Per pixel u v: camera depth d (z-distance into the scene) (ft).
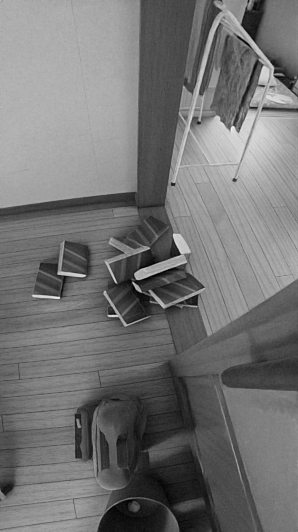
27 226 4.442
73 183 4.154
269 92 6.727
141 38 2.058
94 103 2.883
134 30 2.155
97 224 4.493
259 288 4.029
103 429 2.007
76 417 2.568
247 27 8.341
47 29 2.030
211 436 1.988
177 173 5.140
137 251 3.637
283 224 4.636
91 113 3.010
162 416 3.154
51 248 4.249
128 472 1.895
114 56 2.373
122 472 1.872
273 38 7.891
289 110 6.679
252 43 2.583
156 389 3.314
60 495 2.649
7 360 3.406
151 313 3.799
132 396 3.263
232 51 3.514
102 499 2.650
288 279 4.117
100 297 3.887
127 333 3.653
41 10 1.889
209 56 2.878
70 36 2.119
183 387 2.903
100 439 1.968
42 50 2.193
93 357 3.483
